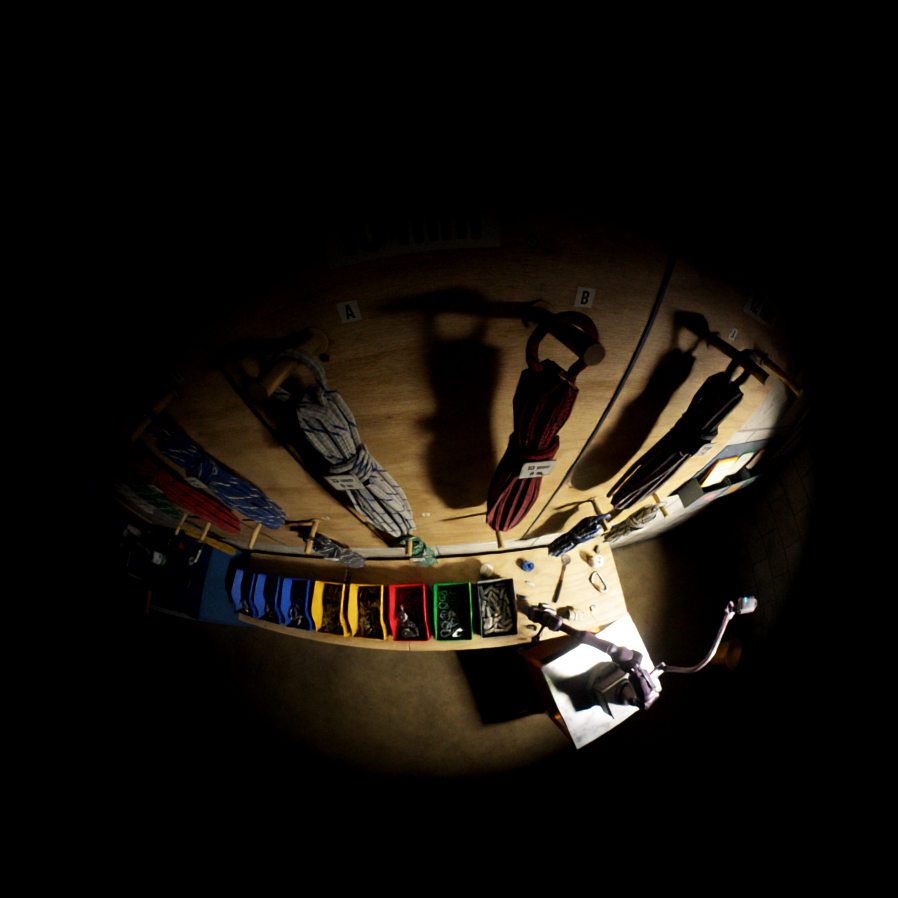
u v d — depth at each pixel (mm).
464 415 298
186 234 82
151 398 200
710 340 181
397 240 136
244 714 813
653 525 1135
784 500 720
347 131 66
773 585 637
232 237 110
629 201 94
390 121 65
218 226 95
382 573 1023
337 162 87
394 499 332
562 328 143
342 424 208
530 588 933
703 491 596
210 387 217
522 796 492
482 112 60
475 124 70
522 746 818
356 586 939
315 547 569
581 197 102
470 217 125
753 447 462
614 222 113
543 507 582
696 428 226
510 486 289
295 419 177
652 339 200
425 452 359
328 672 1200
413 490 460
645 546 1561
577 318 135
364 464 252
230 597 911
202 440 294
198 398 225
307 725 896
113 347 117
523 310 188
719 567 1255
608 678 631
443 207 118
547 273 159
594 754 639
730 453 476
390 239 135
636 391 266
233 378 215
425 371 241
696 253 108
